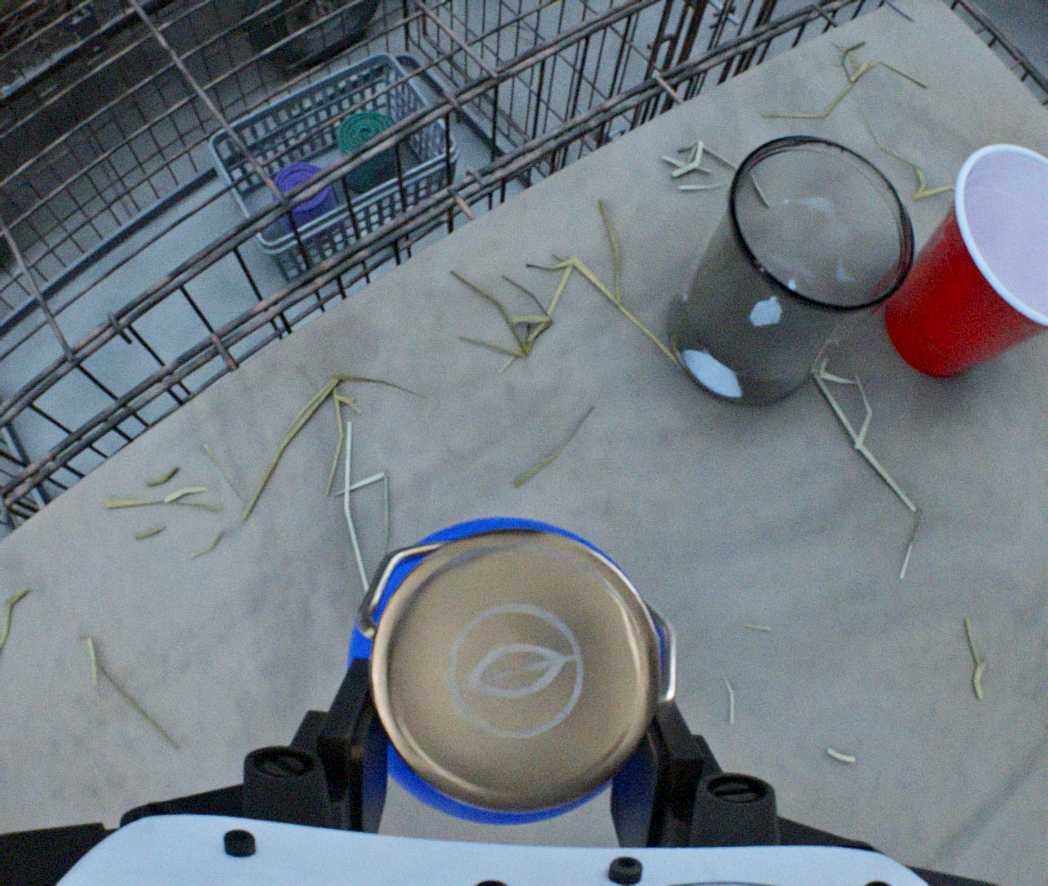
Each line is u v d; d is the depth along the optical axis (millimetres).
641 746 140
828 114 480
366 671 150
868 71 496
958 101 499
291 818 99
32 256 1240
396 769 174
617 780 159
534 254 434
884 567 403
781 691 382
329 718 127
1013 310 331
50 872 84
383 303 419
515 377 414
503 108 1389
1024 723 385
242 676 362
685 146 462
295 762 116
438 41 1288
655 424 414
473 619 141
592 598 143
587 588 144
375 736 138
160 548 374
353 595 378
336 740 121
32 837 90
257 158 1306
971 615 400
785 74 487
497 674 139
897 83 496
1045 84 537
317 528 385
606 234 441
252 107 487
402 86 1213
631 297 432
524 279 429
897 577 402
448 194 457
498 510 395
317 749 121
